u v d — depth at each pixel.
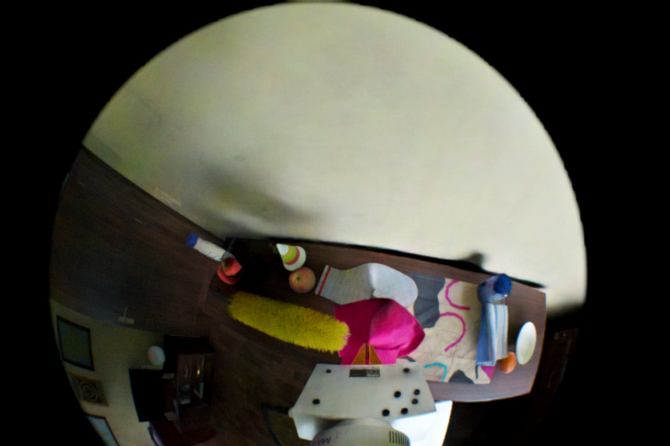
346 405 0.110
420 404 0.089
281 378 1.169
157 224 0.930
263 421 1.088
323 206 0.303
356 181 0.216
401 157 0.148
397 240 0.338
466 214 0.177
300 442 0.932
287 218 0.388
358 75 0.068
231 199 0.348
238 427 1.132
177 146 0.168
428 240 0.290
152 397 0.748
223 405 1.262
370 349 0.229
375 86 0.076
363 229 0.342
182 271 1.218
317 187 0.253
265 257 0.503
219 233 0.652
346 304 0.374
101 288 0.456
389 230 0.312
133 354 0.782
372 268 0.367
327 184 0.240
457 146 0.095
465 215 0.180
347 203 0.274
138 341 0.866
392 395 0.110
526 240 0.121
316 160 0.196
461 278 0.295
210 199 0.362
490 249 0.210
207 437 1.002
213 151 0.193
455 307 0.285
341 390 0.131
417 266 0.344
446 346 0.270
